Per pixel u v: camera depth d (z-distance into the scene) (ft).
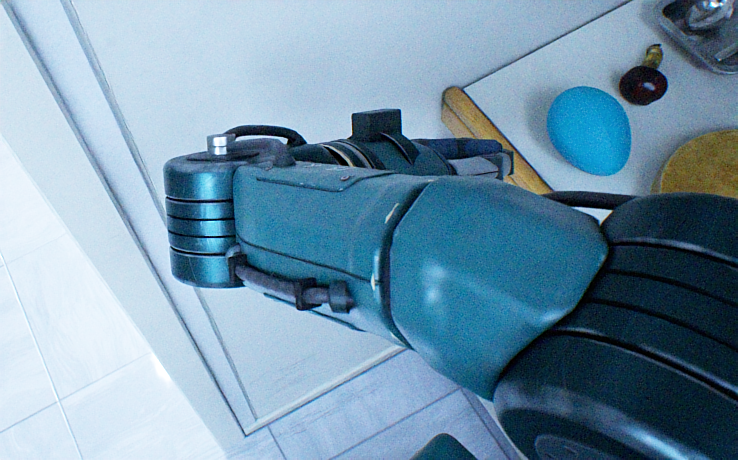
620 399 0.694
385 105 2.348
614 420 0.690
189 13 1.688
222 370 3.464
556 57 2.442
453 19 2.153
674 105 2.290
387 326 0.958
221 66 1.872
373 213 0.974
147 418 4.568
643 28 2.434
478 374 0.862
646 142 2.251
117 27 1.627
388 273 0.934
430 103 2.460
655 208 0.811
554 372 0.751
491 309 0.833
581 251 0.816
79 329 4.918
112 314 4.926
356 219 0.998
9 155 5.679
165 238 2.354
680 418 0.669
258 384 3.890
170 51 1.754
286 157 1.235
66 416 4.662
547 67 2.430
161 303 2.618
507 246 0.848
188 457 4.418
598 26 2.468
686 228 0.769
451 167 1.645
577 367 0.737
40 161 1.783
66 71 1.640
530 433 0.821
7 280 5.182
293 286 1.065
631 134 2.271
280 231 1.108
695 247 0.752
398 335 0.965
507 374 0.820
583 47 2.441
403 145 1.591
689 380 0.683
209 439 4.445
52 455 4.565
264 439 4.389
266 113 2.106
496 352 0.834
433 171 1.573
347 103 2.246
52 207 1.941
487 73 2.473
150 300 2.565
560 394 0.732
